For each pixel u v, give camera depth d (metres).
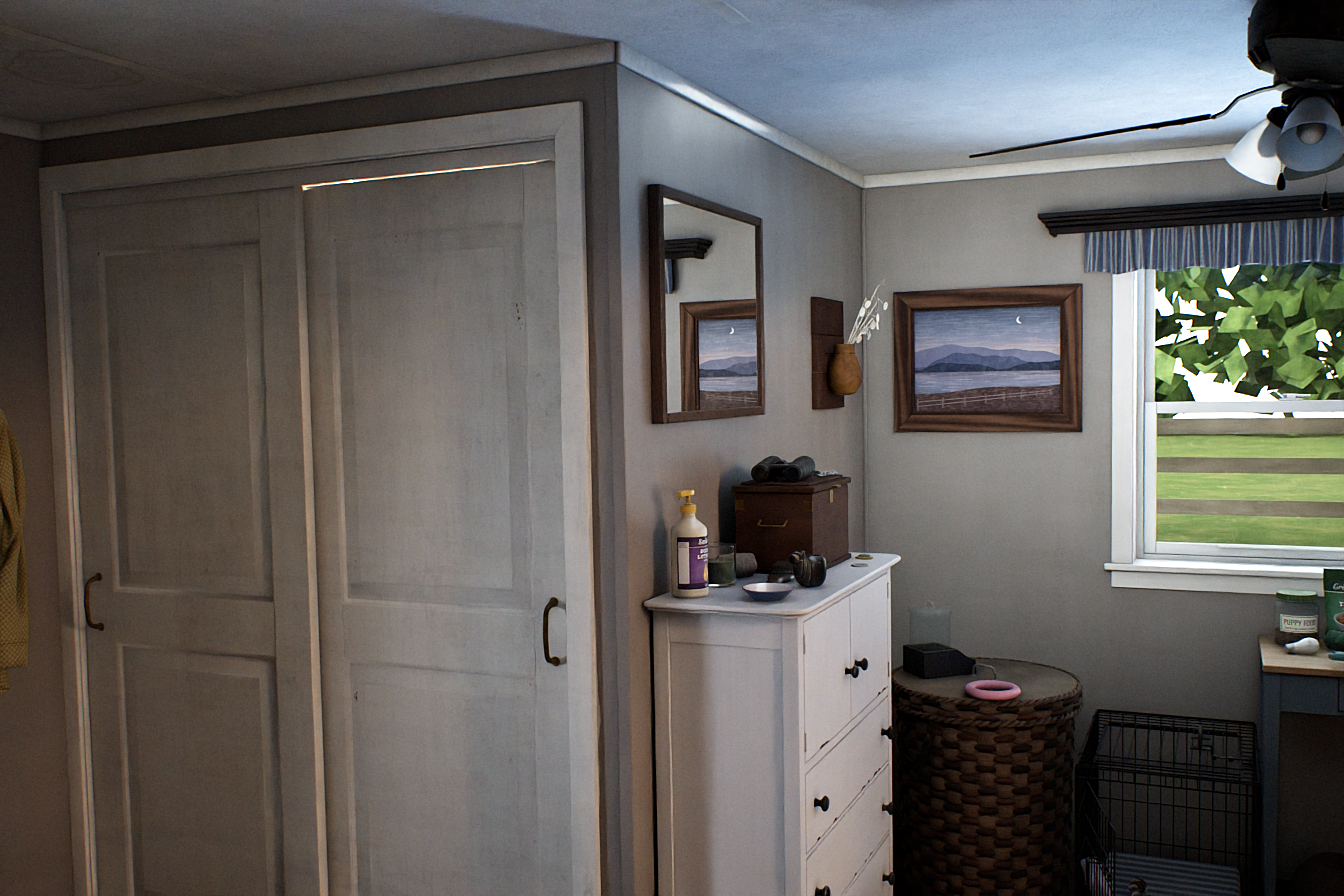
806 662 2.539
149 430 3.050
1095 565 3.911
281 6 2.192
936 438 4.089
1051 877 3.477
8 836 3.041
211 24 2.292
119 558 3.128
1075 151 3.754
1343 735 3.657
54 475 3.149
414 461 2.781
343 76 2.690
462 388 2.717
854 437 4.078
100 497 3.129
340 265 2.837
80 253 3.103
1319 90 2.179
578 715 2.574
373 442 2.823
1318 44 1.737
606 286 2.500
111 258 3.074
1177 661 3.830
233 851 3.026
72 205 3.093
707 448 2.915
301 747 2.916
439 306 2.728
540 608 2.670
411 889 2.861
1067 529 3.938
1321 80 2.008
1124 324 3.818
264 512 2.926
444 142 2.618
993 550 4.037
